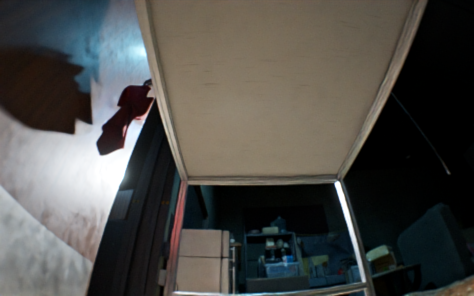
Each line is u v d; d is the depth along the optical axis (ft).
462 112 17.683
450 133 20.087
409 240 9.087
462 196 20.777
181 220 2.959
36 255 1.110
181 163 3.095
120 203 6.337
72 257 1.611
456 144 21.584
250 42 1.960
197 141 2.918
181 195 3.255
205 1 1.665
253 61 2.107
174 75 2.192
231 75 2.219
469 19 10.705
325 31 1.861
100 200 2.276
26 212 1.053
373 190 22.444
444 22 11.387
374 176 23.782
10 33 0.750
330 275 15.414
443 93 16.113
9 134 0.895
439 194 21.444
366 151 22.007
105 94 2.149
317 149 3.080
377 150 19.999
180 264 5.152
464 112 17.668
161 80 2.137
